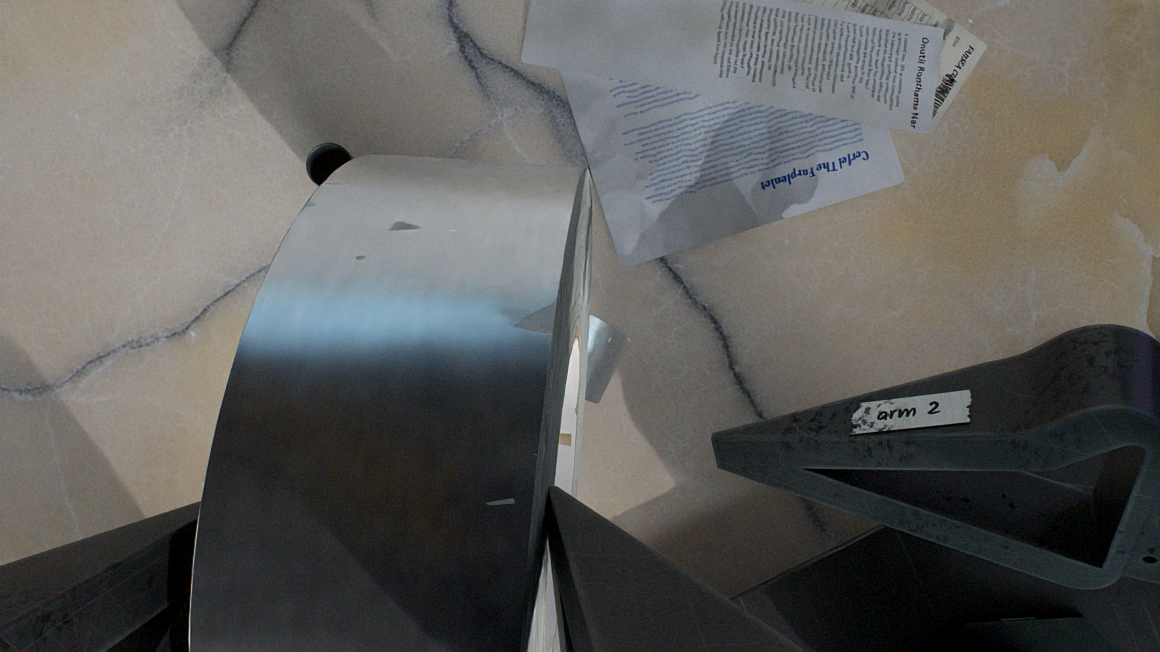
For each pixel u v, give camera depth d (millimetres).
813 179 520
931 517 143
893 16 528
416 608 89
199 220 495
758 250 517
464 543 90
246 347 98
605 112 513
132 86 496
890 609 487
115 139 494
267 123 500
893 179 523
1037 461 123
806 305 518
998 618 488
